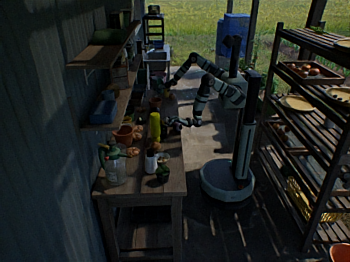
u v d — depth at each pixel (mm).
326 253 1990
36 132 909
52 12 1029
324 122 2043
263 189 2583
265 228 2178
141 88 2730
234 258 1945
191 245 2043
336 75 2028
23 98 808
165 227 1991
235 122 3803
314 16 2354
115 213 2147
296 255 1967
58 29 1104
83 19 1439
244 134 2089
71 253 1181
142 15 4914
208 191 2307
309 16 2403
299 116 2204
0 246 725
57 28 1099
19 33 812
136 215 2091
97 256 1604
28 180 852
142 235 1930
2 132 707
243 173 2296
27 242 833
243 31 4285
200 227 2190
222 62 5624
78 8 1355
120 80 1685
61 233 1094
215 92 4834
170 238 1906
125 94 1654
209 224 2216
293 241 2070
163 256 1812
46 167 946
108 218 1582
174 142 1897
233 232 2145
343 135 1465
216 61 5833
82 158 1373
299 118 2186
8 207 745
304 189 1905
